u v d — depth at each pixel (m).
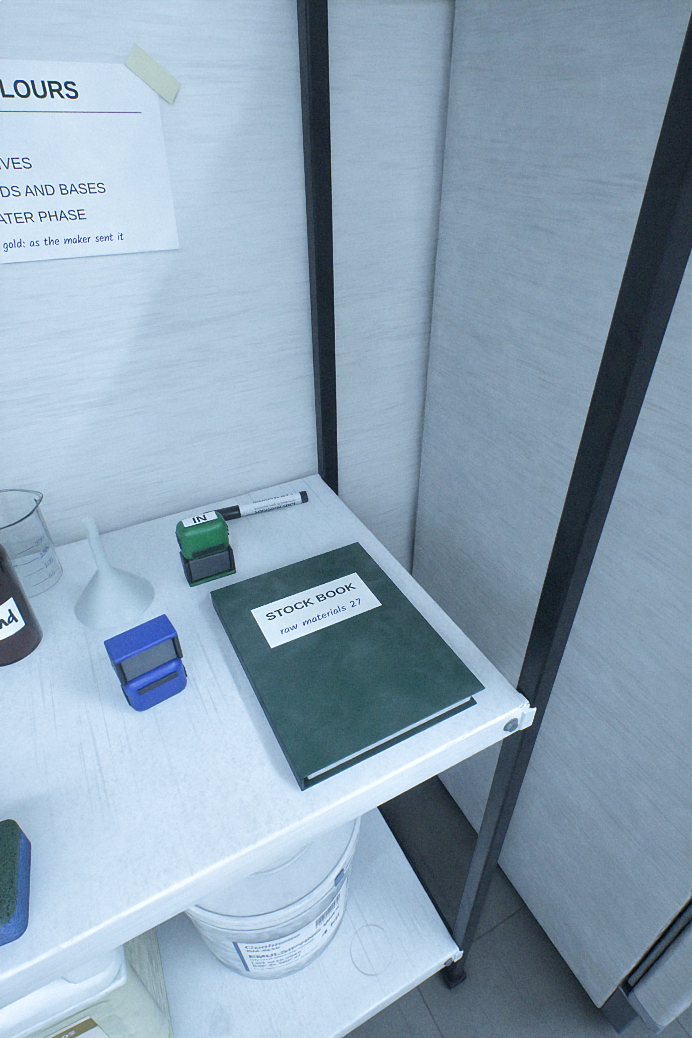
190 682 0.517
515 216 0.581
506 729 0.499
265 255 0.636
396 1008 0.904
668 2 0.404
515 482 0.697
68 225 0.537
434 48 0.607
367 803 0.451
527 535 0.706
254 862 0.415
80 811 0.425
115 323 0.601
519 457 0.678
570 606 0.433
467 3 0.559
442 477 0.840
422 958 0.831
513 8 0.515
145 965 0.692
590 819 0.756
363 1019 0.792
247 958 0.743
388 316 0.750
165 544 0.677
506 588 0.776
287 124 0.579
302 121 0.563
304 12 0.506
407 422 0.860
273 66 0.548
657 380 0.493
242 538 0.685
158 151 0.540
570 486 0.384
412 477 0.925
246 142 0.571
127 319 0.605
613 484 0.372
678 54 0.408
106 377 0.625
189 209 0.578
